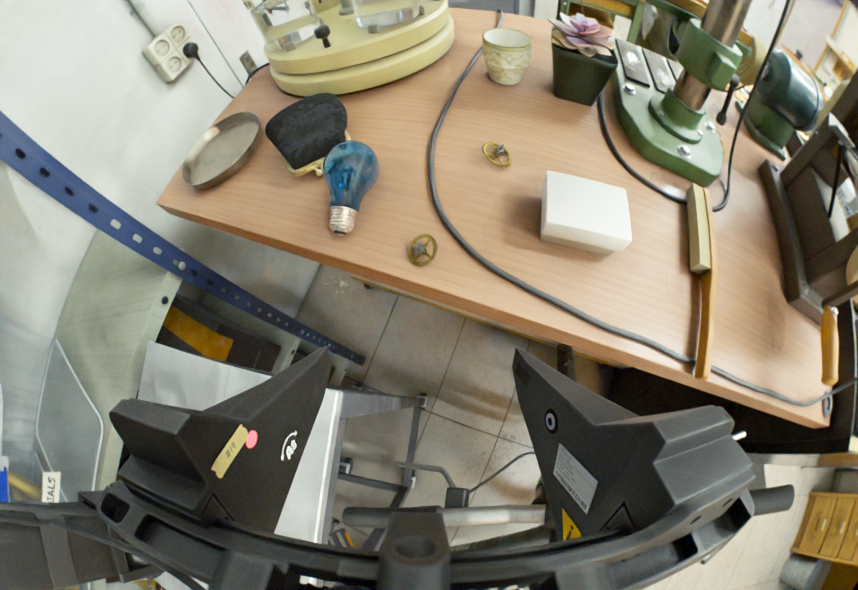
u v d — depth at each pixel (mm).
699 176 243
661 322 221
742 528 479
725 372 180
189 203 400
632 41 880
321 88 391
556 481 77
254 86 492
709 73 153
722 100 290
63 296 429
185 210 396
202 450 54
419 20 328
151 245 321
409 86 390
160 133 556
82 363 351
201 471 52
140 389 303
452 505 345
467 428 1112
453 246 289
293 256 1266
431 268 286
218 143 436
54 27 184
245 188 378
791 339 157
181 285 774
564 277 257
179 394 289
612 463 53
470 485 1029
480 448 1074
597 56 258
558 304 246
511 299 261
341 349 1024
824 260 109
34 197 310
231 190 384
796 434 150
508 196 297
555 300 246
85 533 70
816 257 124
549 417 85
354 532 1032
